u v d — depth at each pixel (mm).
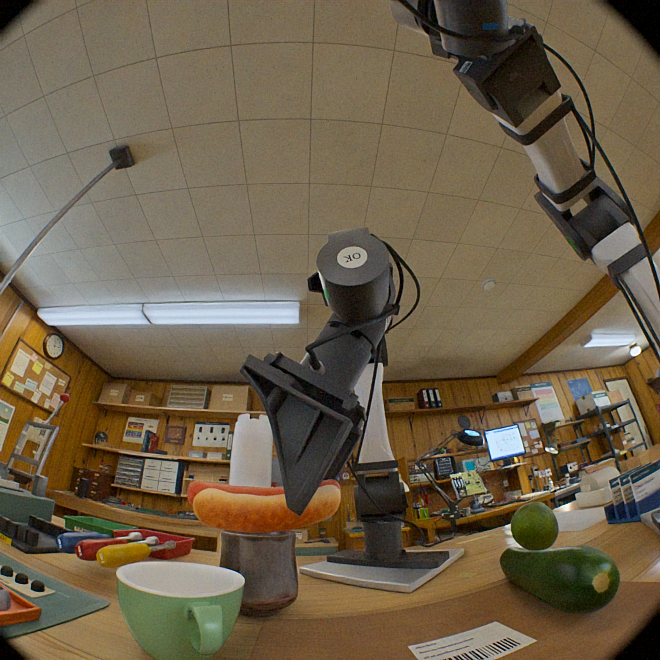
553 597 101
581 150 909
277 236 1452
